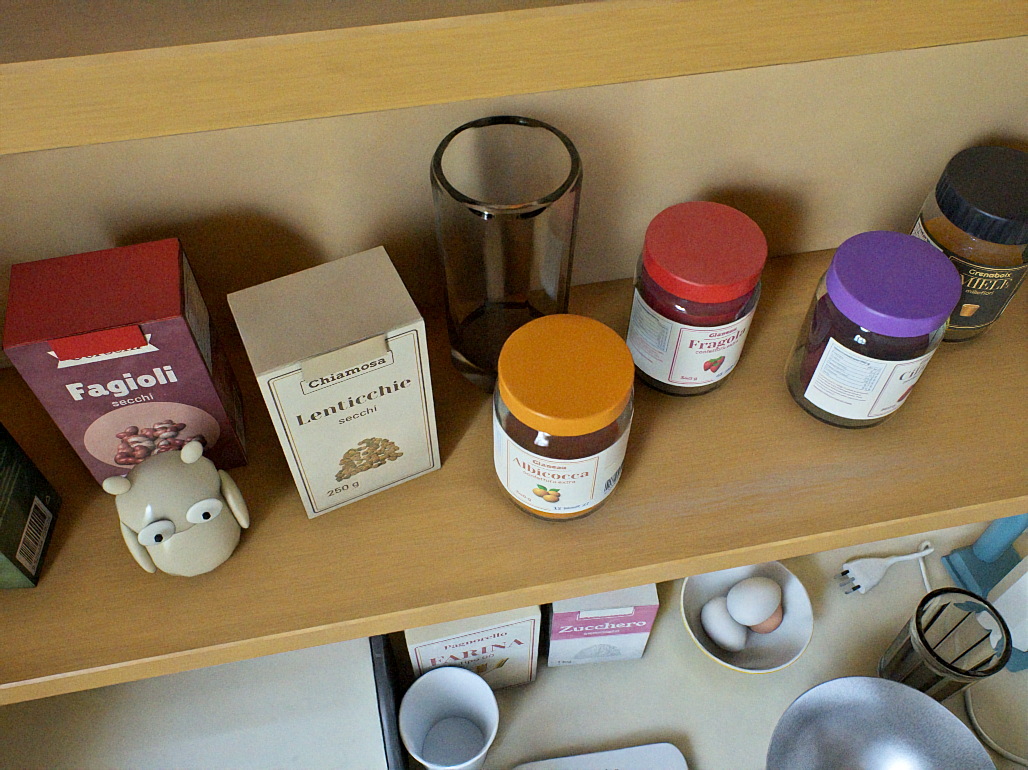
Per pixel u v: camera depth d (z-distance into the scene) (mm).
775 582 869
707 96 474
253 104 201
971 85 504
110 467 460
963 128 530
